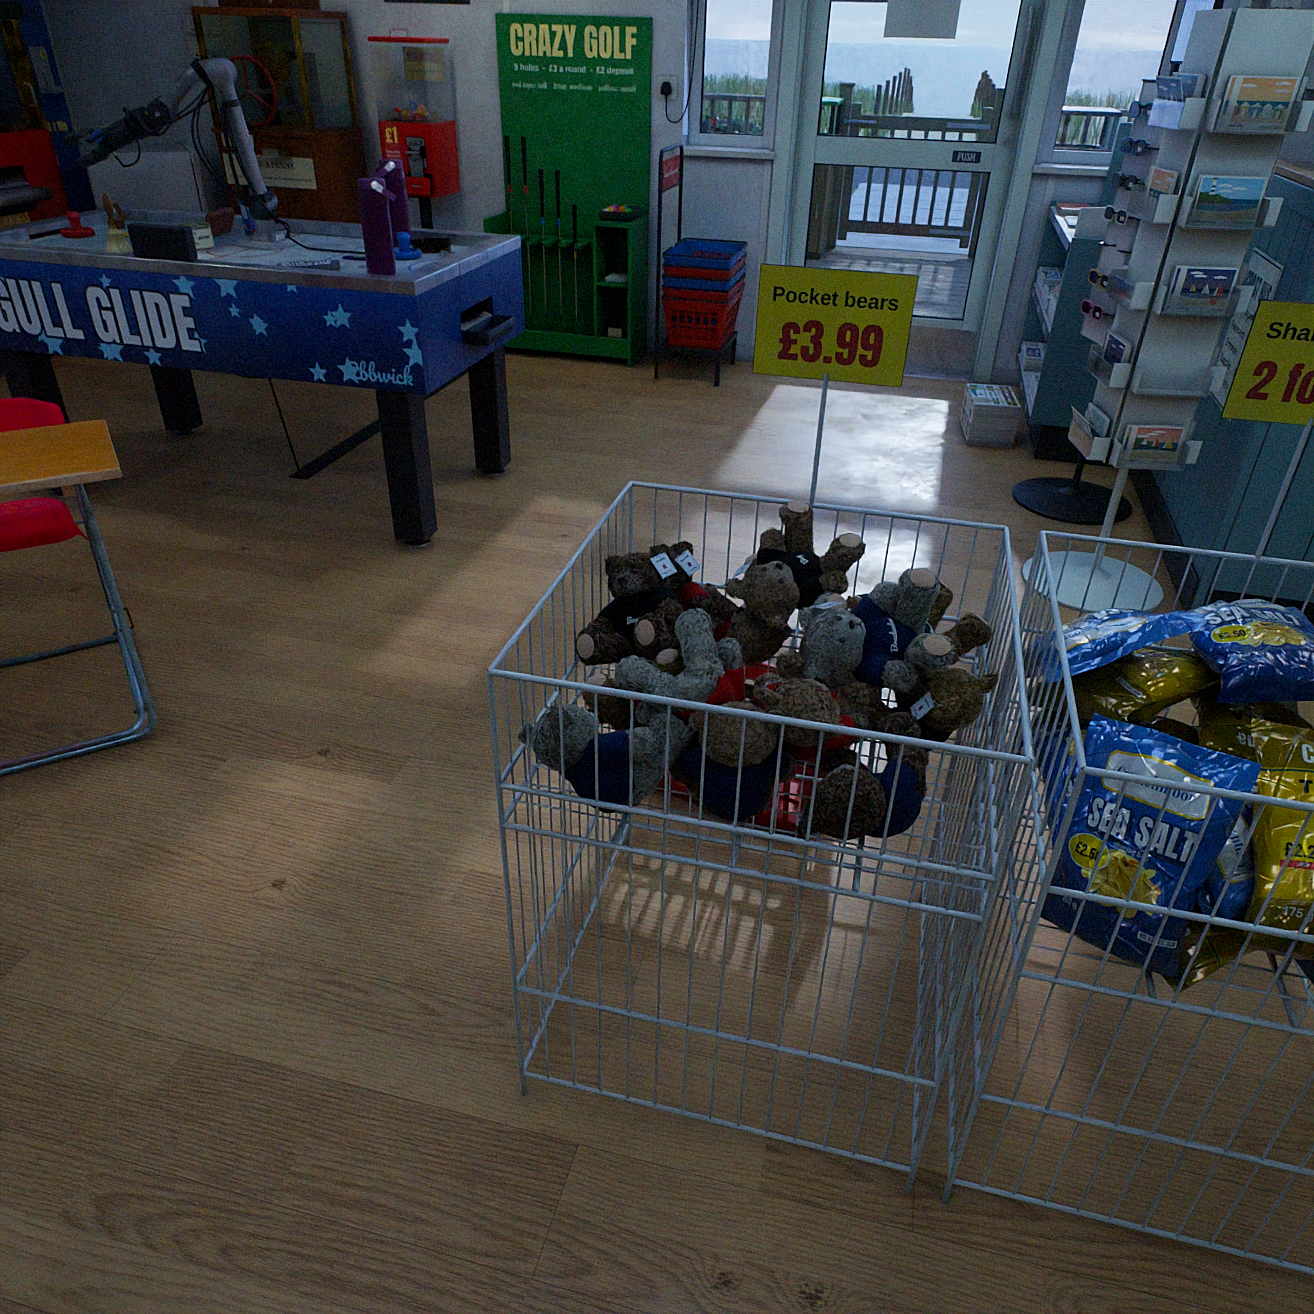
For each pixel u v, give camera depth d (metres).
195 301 2.760
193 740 2.207
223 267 2.685
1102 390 2.694
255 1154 1.402
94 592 2.767
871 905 1.120
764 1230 1.330
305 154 4.472
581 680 2.450
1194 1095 1.518
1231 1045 1.596
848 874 1.901
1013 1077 1.536
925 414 4.275
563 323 5.038
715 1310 1.245
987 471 3.720
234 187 4.635
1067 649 1.275
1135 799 1.077
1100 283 3.077
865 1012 1.632
